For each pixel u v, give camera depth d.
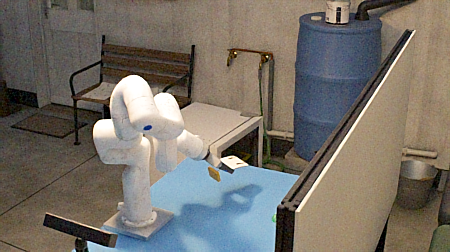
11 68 5.727
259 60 4.395
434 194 3.968
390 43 3.875
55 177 4.294
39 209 3.845
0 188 4.122
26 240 3.485
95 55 5.369
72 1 5.266
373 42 3.485
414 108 3.947
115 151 1.858
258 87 4.478
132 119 1.598
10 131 5.149
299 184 0.897
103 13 4.937
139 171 1.885
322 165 0.958
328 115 3.608
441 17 3.649
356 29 3.396
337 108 3.575
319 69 3.535
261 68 4.288
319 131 3.676
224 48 4.501
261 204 2.120
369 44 3.466
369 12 3.871
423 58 3.800
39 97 5.679
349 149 1.096
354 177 1.202
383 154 1.588
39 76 5.629
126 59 4.836
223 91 4.639
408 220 3.657
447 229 1.735
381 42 3.612
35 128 5.188
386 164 1.694
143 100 1.610
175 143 1.849
